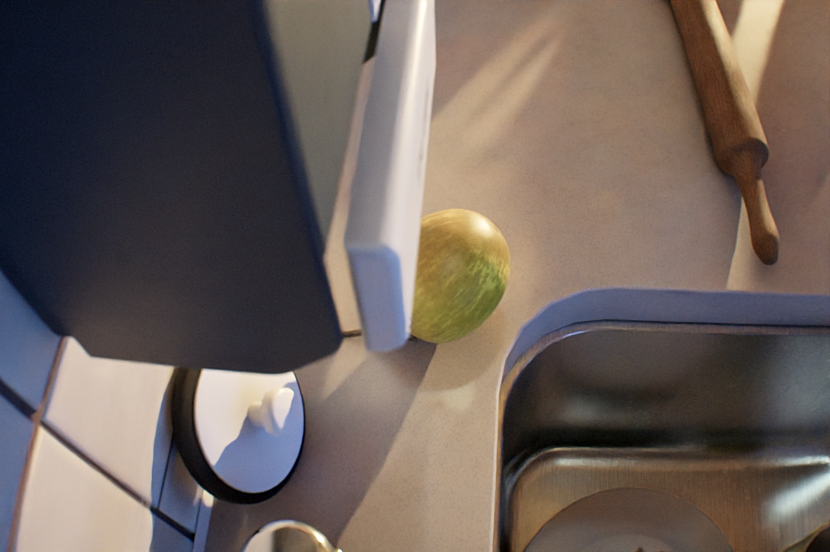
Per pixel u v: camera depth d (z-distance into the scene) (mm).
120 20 99
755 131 432
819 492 562
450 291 350
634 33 546
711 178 459
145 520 278
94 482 235
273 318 173
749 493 570
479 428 370
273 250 148
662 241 431
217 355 195
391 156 172
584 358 476
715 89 461
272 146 121
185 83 110
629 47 536
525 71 522
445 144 482
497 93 509
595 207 448
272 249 148
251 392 331
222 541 338
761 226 402
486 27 553
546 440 595
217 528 342
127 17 99
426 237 358
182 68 107
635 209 446
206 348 192
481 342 398
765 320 433
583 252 429
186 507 327
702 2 511
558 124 490
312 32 127
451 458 361
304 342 183
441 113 499
